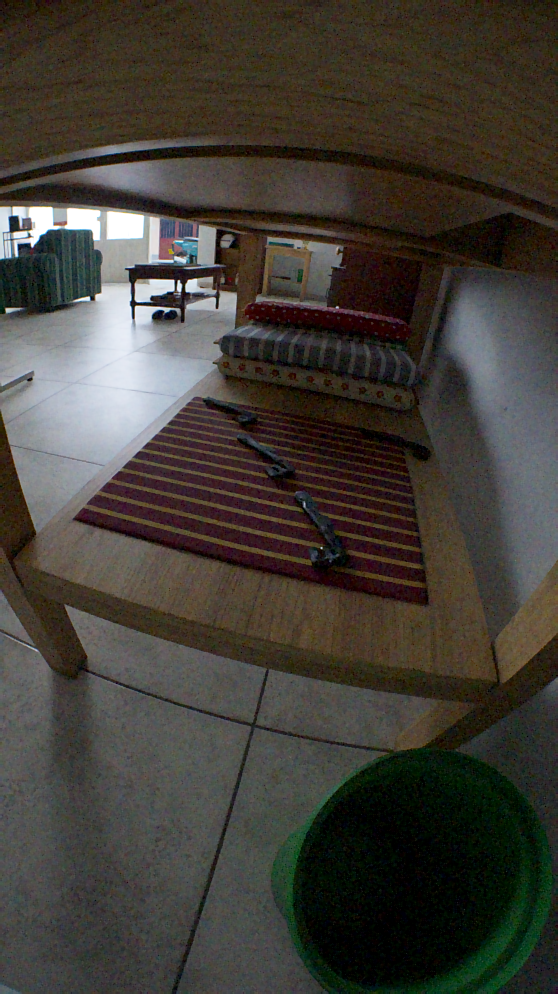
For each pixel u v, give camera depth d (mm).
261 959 241
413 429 730
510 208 150
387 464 595
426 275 959
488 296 669
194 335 2425
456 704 360
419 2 65
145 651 601
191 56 99
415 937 206
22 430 1184
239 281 1106
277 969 230
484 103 88
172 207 532
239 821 394
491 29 64
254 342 792
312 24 82
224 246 4514
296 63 96
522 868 177
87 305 3456
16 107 116
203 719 515
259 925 278
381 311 1223
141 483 490
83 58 100
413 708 546
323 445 625
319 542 430
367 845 364
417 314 1036
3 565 367
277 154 158
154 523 429
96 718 490
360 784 252
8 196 234
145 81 108
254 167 239
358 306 1233
